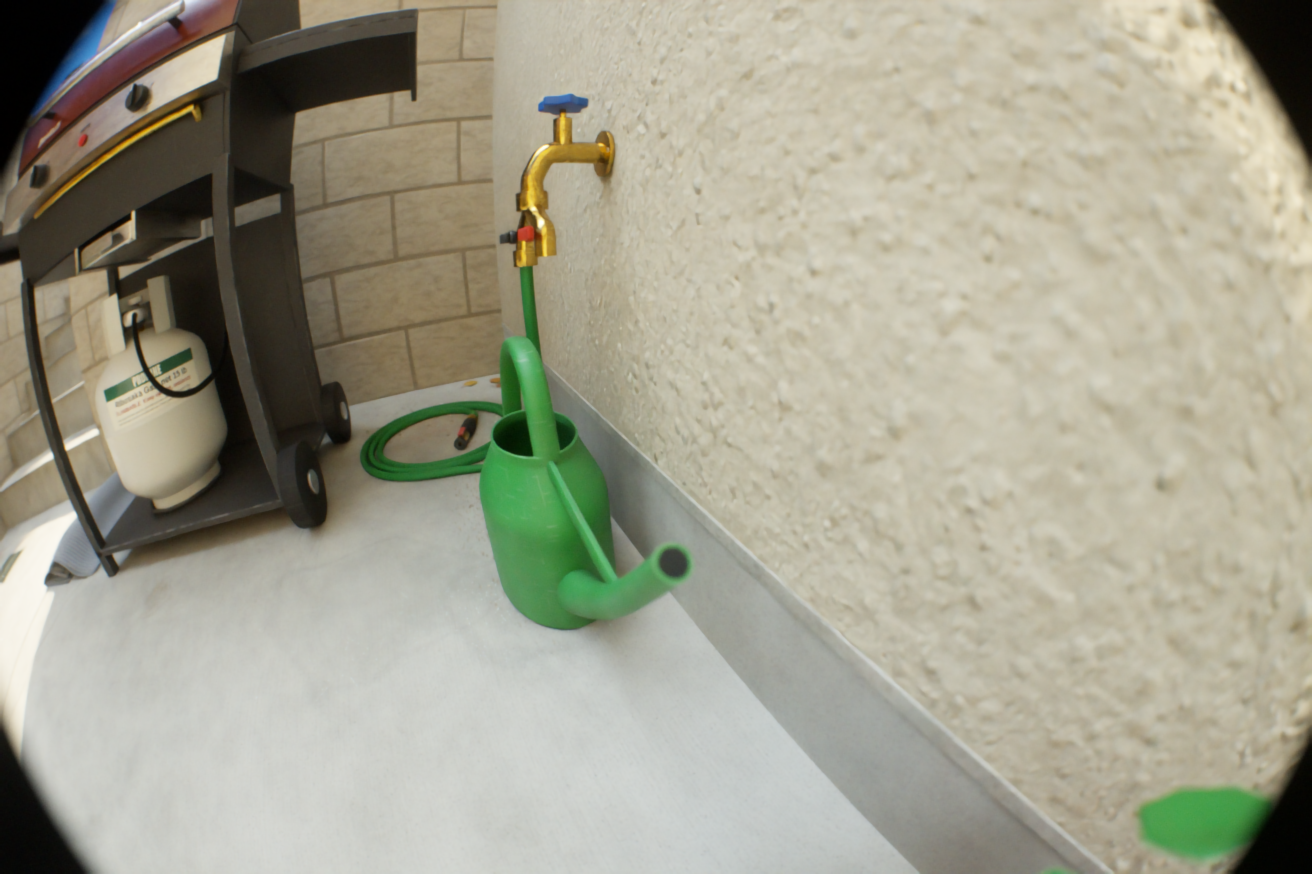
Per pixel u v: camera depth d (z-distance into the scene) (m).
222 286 0.391
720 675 0.413
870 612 0.239
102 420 0.324
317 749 0.278
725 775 0.312
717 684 0.403
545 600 0.443
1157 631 0.082
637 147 0.353
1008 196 0.117
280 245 0.657
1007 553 0.154
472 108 0.931
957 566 0.180
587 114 0.430
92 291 0.431
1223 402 0.055
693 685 0.403
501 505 0.417
